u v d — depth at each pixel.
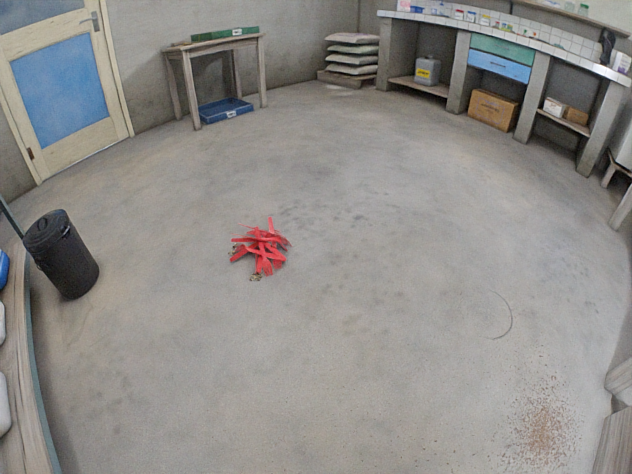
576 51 1.441
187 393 0.619
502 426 0.530
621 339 0.635
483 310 0.803
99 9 1.182
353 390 0.646
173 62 1.827
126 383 0.613
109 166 1.550
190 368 0.673
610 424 0.422
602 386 0.535
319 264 0.956
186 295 0.851
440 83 2.595
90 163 1.620
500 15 1.761
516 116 2.054
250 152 1.563
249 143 1.655
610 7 1.028
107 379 0.610
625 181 1.589
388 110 2.158
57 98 1.313
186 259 0.965
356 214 1.151
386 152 1.570
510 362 0.662
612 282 0.835
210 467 0.485
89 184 1.396
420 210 1.176
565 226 1.117
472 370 0.661
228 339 0.746
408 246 1.018
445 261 0.962
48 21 0.977
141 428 0.529
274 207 1.183
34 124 1.263
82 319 0.743
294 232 1.071
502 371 0.645
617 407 0.471
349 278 0.913
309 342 0.748
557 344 0.678
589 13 1.182
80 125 1.549
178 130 1.904
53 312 0.744
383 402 0.619
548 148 1.893
